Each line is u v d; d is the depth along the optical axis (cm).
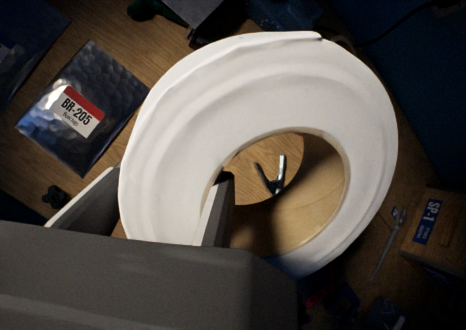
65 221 8.4
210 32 46.7
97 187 10.7
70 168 38.4
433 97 63.2
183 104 8.9
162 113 8.8
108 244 6.1
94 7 37.9
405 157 72.3
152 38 42.5
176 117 9.0
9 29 31.7
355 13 58.1
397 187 71.3
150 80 43.0
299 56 9.1
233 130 9.8
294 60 9.1
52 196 37.1
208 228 8.2
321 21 57.8
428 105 66.8
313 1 43.7
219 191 10.4
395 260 78.3
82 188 39.5
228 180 11.3
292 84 9.5
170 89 8.5
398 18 51.4
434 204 76.9
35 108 34.6
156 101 8.6
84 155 38.3
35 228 6.5
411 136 73.3
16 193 35.0
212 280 5.2
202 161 10.1
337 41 54.3
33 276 5.1
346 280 67.5
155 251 5.9
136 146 9.1
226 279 5.2
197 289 5.0
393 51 60.3
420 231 76.0
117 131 40.8
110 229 11.3
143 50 42.0
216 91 8.9
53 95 35.3
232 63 8.6
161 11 41.4
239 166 51.0
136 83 41.8
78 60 37.5
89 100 37.4
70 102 36.0
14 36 32.1
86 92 37.2
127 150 9.1
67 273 5.2
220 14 47.2
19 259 5.5
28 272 5.2
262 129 10.1
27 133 35.2
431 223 74.2
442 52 50.9
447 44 48.6
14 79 33.1
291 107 10.0
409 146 73.0
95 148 38.9
